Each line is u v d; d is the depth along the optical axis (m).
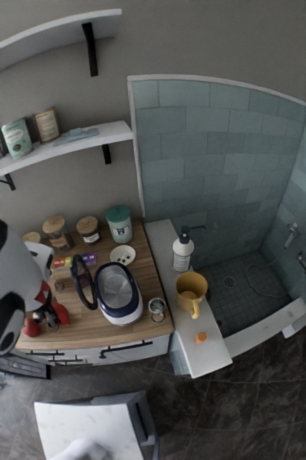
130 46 0.379
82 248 0.762
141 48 0.391
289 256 1.059
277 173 0.885
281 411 0.611
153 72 0.463
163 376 1.020
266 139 0.717
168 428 0.703
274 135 0.708
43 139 0.441
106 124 0.532
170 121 0.597
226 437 0.576
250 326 0.884
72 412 0.364
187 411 0.796
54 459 0.127
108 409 0.391
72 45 0.328
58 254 0.741
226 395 0.845
